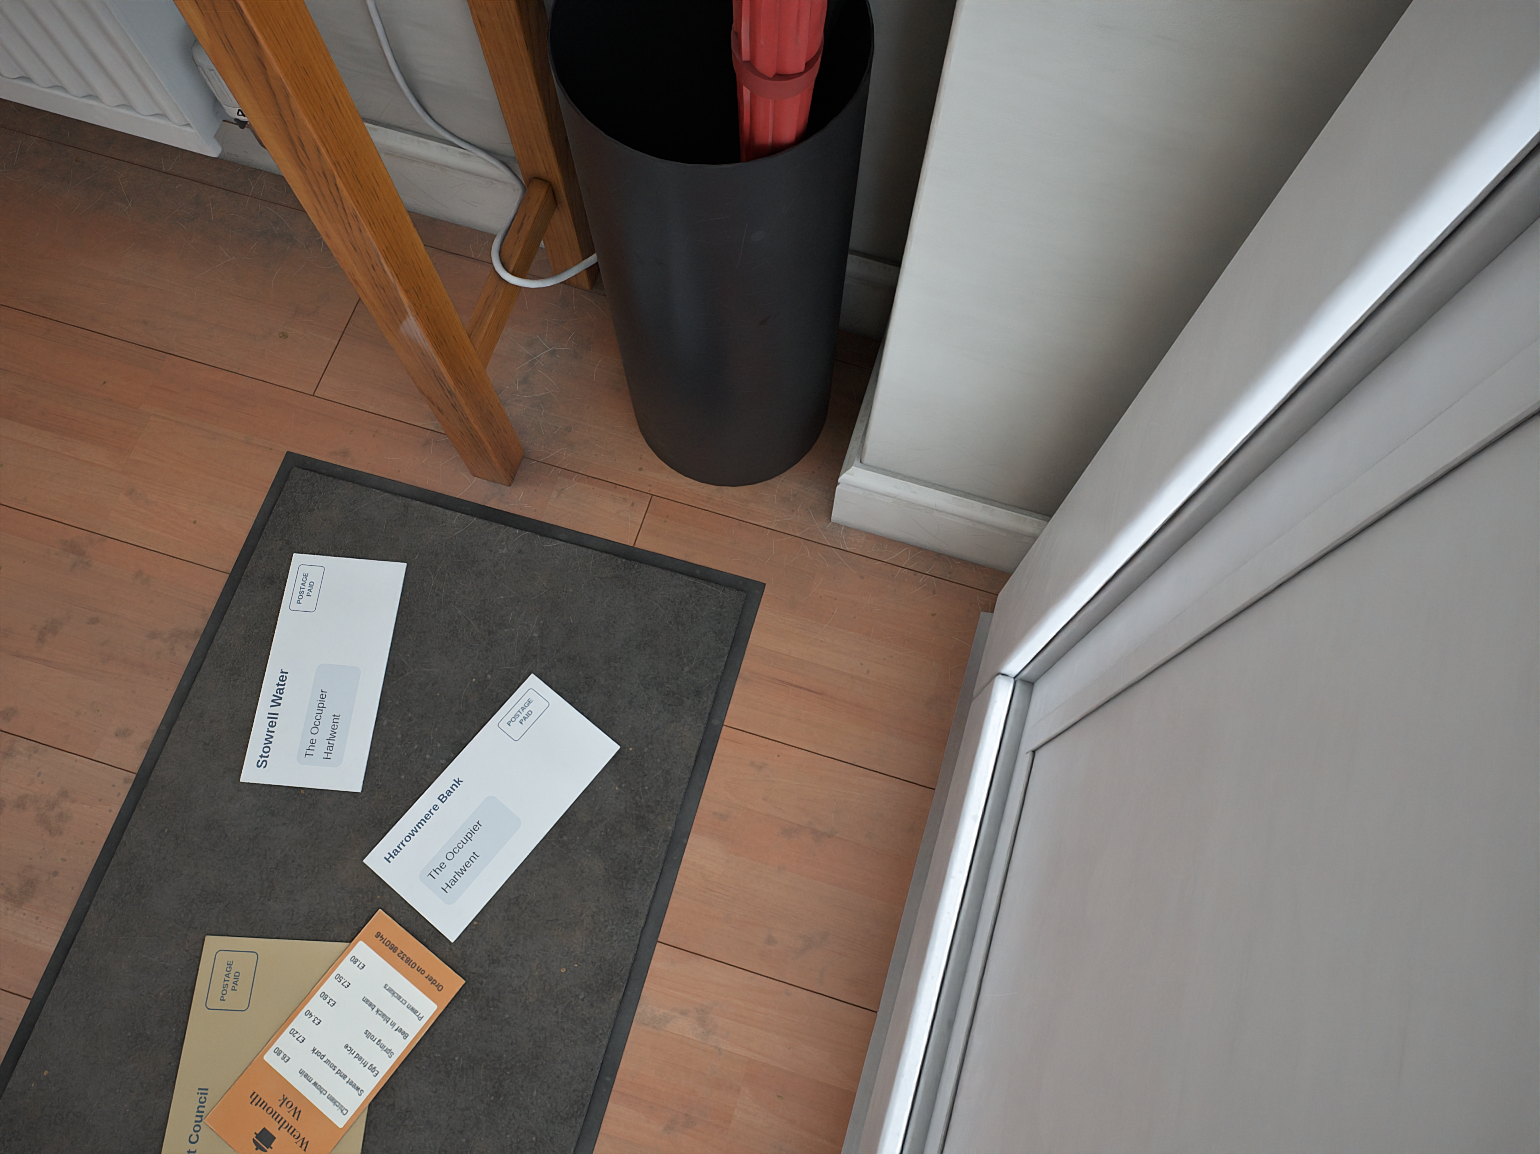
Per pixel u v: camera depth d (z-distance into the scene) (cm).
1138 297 64.8
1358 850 31.5
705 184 65.3
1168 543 59.1
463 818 98.6
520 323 114.9
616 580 105.8
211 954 94.8
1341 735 34.6
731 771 101.1
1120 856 53.6
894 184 93.9
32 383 111.9
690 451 102.9
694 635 104.3
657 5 76.0
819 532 108.3
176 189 119.2
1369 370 40.7
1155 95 51.0
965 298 70.0
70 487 108.5
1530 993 23.0
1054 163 56.8
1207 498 53.3
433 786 99.4
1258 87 48.9
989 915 78.9
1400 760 30.7
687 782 100.1
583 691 102.5
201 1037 92.8
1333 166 41.6
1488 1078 23.5
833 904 97.6
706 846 99.0
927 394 82.8
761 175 65.3
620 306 84.9
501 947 95.5
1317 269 39.9
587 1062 92.8
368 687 102.1
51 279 115.6
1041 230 61.9
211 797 99.0
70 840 98.3
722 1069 93.4
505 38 83.9
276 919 95.9
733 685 103.3
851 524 107.7
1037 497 93.4
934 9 75.9
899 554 107.7
